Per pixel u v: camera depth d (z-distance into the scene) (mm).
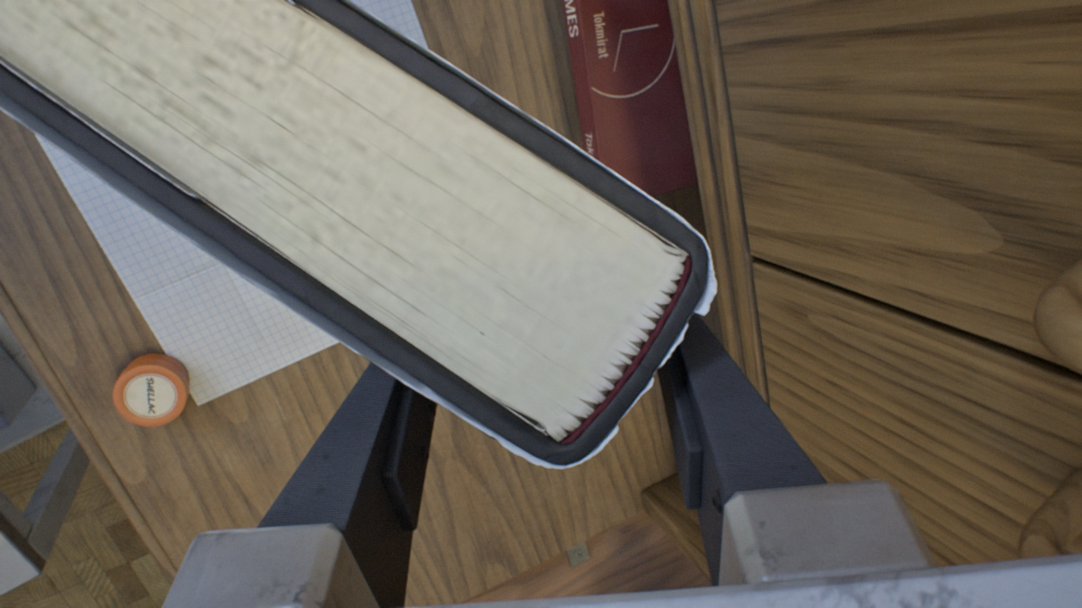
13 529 510
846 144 212
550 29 416
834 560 58
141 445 398
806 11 207
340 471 81
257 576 65
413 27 386
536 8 409
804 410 289
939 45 170
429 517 486
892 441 244
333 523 74
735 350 326
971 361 198
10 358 754
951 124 175
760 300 290
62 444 678
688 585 637
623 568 599
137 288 372
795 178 240
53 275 356
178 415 379
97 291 366
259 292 397
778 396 305
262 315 402
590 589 592
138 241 366
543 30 414
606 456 529
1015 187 165
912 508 246
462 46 399
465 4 393
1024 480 195
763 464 73
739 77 248
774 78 231
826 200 230
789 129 234
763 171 256
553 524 530
